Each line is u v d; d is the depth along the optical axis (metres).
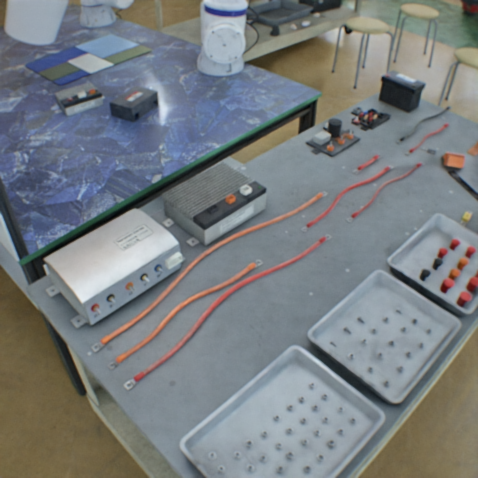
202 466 0.774
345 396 0.894
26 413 1.634
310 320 1.044
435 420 1.610
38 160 1.518
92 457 1.524
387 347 0.986
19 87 1.936
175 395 0.912
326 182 1.414
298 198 1.357
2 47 2.311
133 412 0.884
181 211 1.232
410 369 0.945
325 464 0.806
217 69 1.952
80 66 2.068
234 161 2.370
